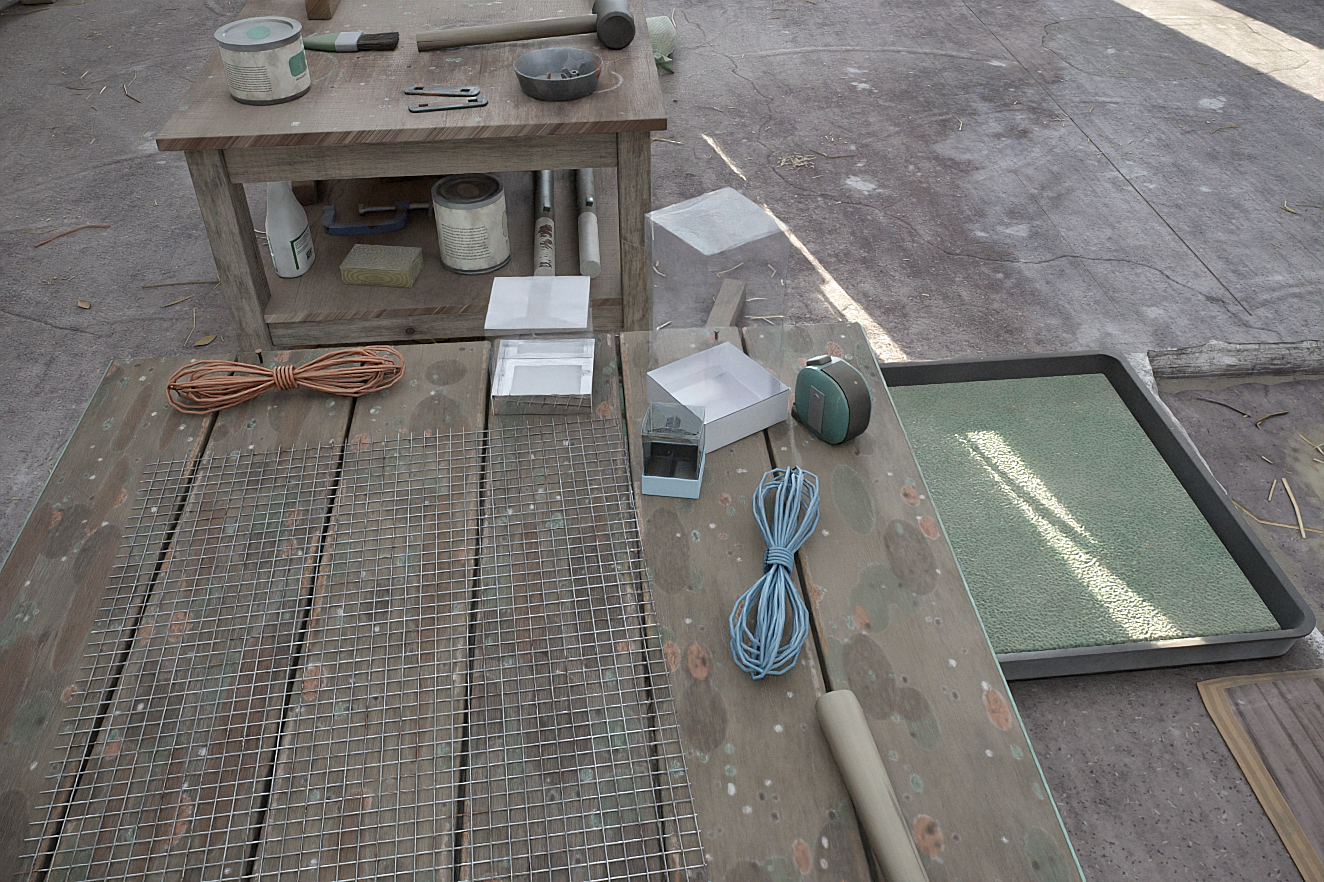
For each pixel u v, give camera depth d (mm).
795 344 1240
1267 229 2107
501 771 809
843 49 2873
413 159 1537
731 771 809
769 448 1113
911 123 2502
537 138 1533
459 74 1611
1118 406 1620
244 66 1493
